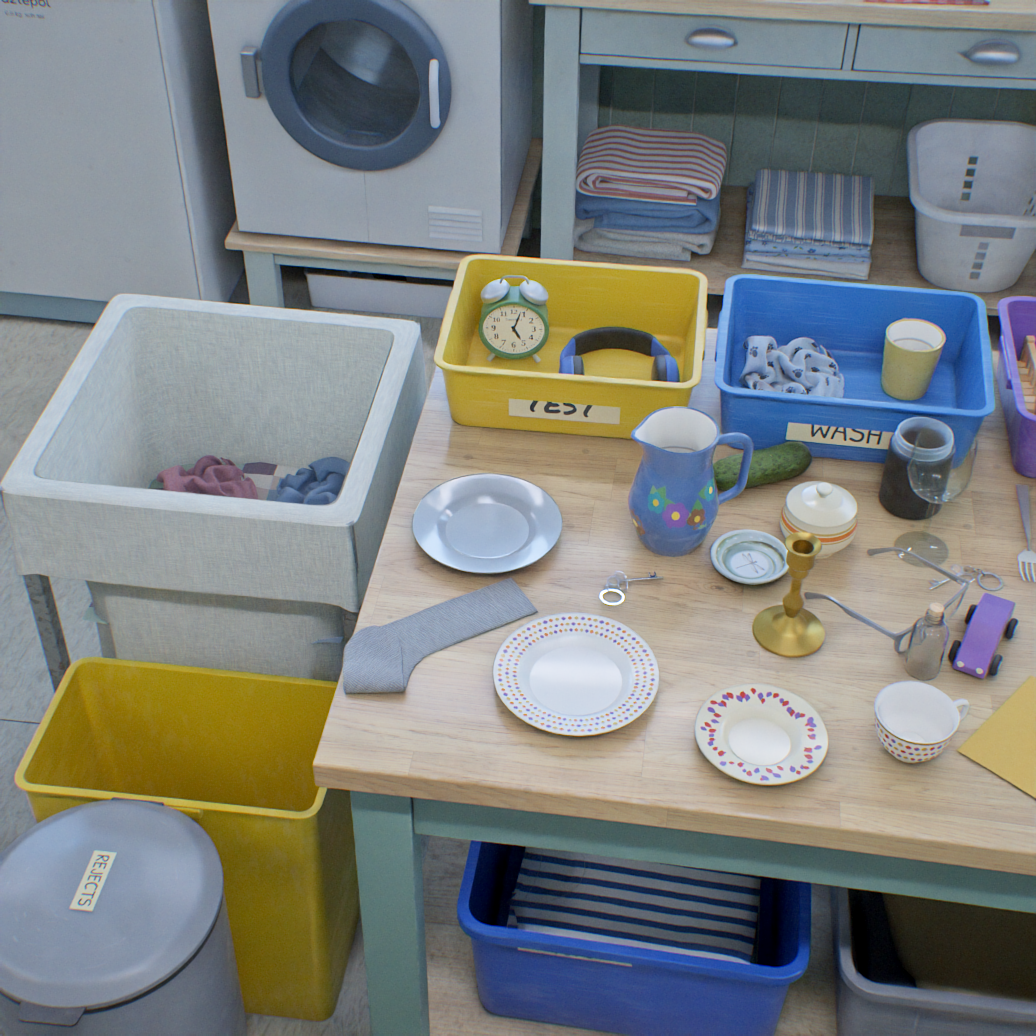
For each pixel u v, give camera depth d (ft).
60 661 7.817
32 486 7.095
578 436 7.118
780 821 5.543
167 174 11.515
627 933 7.261
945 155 12.466
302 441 8.580
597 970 6.967
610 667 6.041
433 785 5.679
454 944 7.670
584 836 5.942
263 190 11.716
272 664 7.819
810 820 5.538
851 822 5.535
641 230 12.087
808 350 7.337
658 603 6.326
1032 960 7.307
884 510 6.760
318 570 7.144
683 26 10.517
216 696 7.633
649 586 6.398
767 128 12.899
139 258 12.029
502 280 7.278
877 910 7.548
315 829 7.055
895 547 6.447
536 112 13.079
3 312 12.582
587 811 5.655
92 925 6.372
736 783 5.653
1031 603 6.352
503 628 6.213
